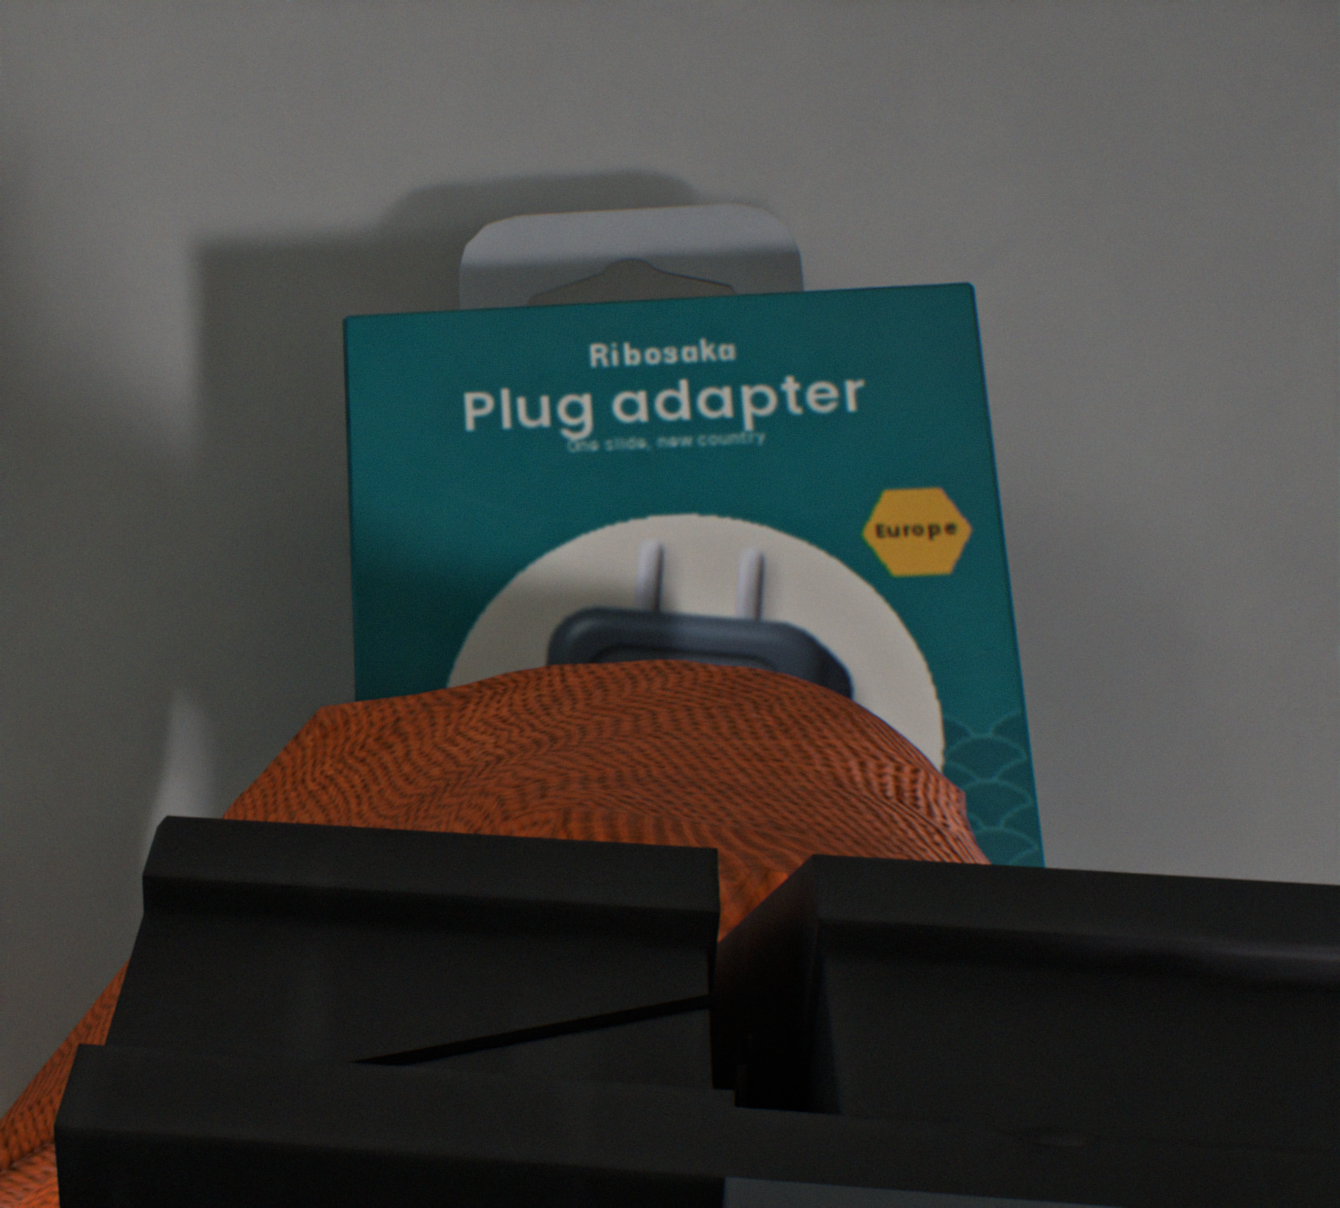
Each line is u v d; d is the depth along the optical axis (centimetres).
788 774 23.5
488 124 40.7
